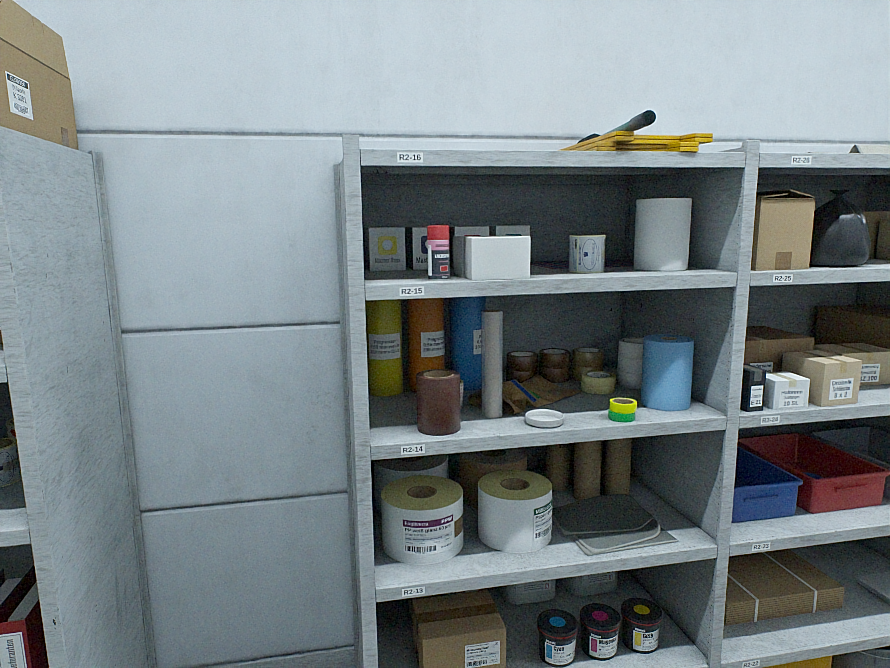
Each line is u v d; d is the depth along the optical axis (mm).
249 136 1987
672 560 1767
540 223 2201
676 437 2005
